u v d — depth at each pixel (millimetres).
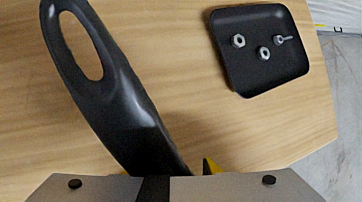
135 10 241
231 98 272
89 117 90
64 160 197
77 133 205
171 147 105
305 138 314
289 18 308
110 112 90
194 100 254
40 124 193
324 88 346
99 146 212
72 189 77
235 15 280
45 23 77
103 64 88
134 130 95
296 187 77
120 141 96
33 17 199
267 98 293
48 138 194
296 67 314
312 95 331
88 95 87
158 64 243
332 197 1620
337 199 1650
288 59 314
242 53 282
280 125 297
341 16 1333
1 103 179
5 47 185
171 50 251
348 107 1821
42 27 78
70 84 85
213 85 265
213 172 118
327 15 1315
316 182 1545
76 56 213
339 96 1772
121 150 97
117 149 97
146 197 68
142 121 96
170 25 254
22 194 176
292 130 305
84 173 203
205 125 255
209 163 131
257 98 286
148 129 97
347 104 1818
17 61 189
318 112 332
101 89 89
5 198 169
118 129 93
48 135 195
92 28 83
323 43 1767
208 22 273
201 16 270
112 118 91
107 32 86
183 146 243
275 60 303
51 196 70
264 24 304
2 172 172
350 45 1987
